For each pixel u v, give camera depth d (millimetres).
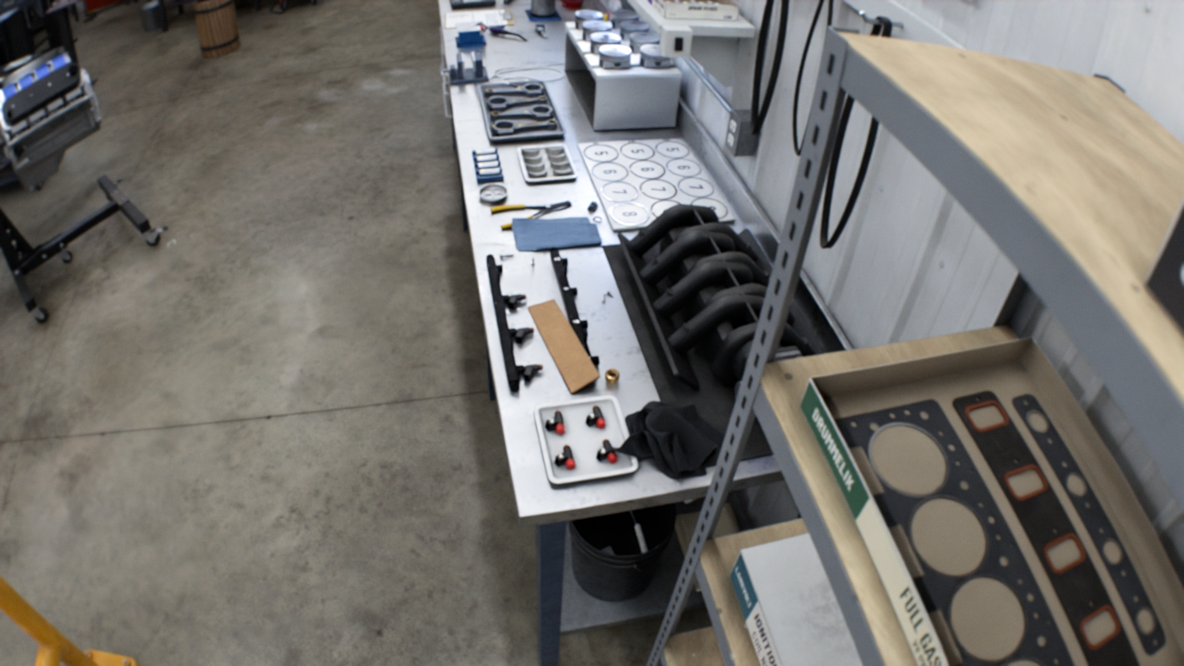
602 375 1507
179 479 2290
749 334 1396
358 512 2271
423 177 3750
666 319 1594
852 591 654
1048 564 649
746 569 1051
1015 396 843
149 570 2005
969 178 436
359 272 3160
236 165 3862
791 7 1506
